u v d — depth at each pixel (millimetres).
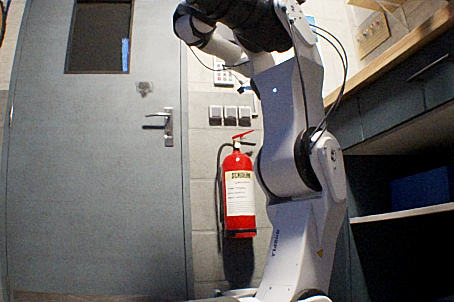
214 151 1905
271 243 826
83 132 1772
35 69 1777
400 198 1246
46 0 1873
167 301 1683
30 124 1712
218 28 1988
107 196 1733
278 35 864
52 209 1652
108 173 1758
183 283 1723
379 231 1320
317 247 777
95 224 1689
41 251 1593
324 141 785
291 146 798
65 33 1859
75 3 1907
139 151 1819
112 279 1648
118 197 1745
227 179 1743
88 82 1832
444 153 1458
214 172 1880
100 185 1736
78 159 1737
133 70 1904
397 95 1010
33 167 1672
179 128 1893
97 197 1720
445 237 1394
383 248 1309
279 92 860
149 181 1798
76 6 1925
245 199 1710
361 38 2169
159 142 1853
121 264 1675
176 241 1763
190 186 1837
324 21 2271
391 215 1066
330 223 784
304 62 845
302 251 748
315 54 872
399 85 999
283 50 926
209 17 830
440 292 1331
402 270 1308
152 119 1870
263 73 910
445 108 842
